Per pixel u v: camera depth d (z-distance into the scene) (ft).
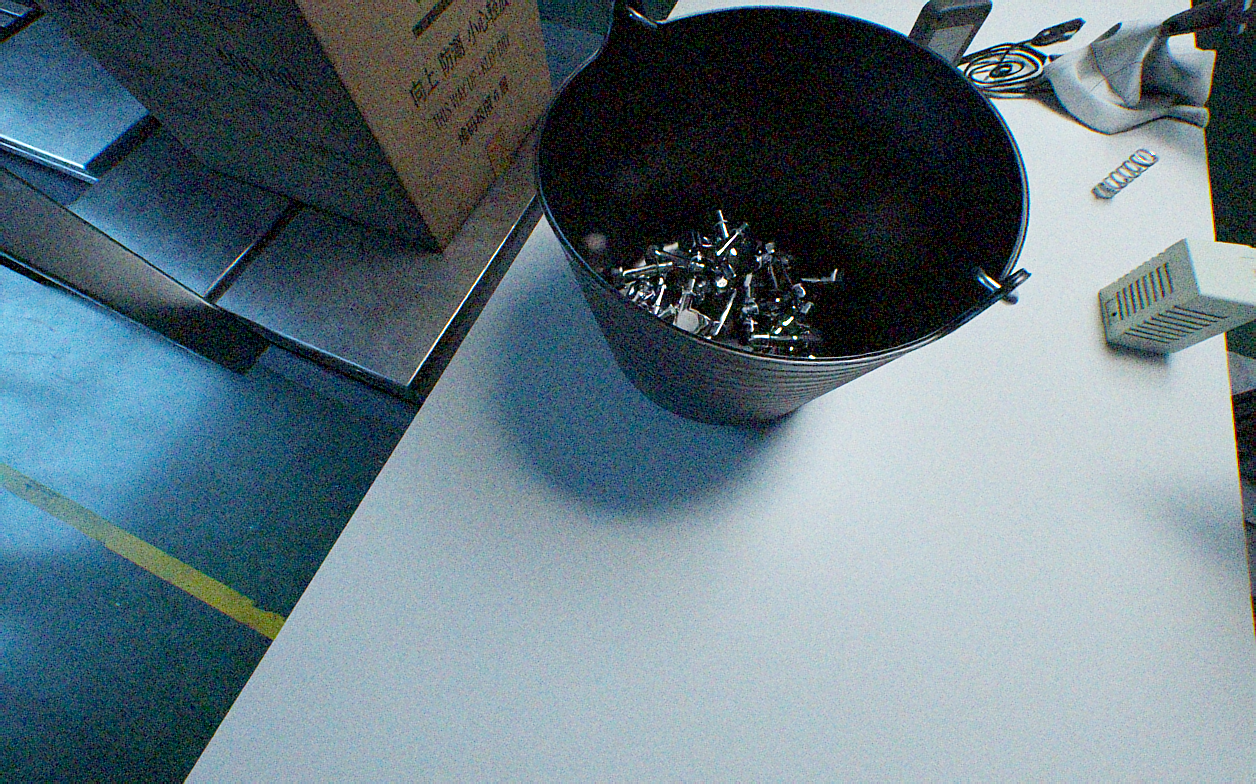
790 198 1.594
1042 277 1.750
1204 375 1.584
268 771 1.176
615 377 1.603
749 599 1.322
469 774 1.170
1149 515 1.403
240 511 3.894
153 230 2.308
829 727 1.201
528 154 2.492
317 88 1.539
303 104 1.646
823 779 1.159
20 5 3.104
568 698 1.232
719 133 1.479
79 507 3.918
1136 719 1.202
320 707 1.229
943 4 1.609
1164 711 1.208
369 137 1.659
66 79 2.786
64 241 1.566
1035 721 1.202
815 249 1.642
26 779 3.189
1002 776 1.158
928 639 1.278
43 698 3.376
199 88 1.823
